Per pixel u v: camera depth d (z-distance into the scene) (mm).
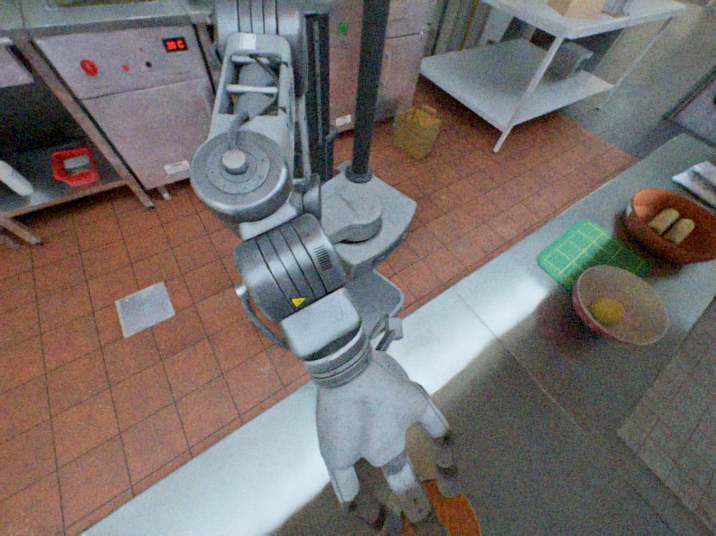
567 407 449
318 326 219
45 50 996
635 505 388
